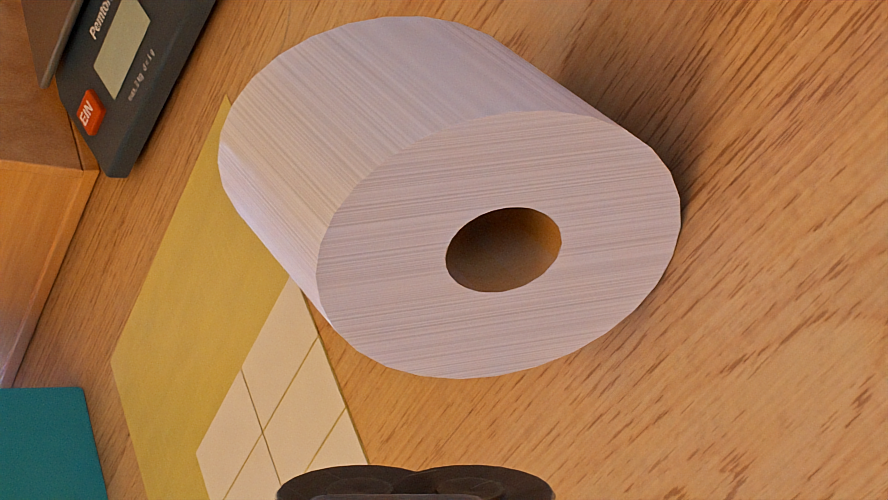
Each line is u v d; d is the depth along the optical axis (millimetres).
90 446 879
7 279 952
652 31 442
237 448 699
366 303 409
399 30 444
